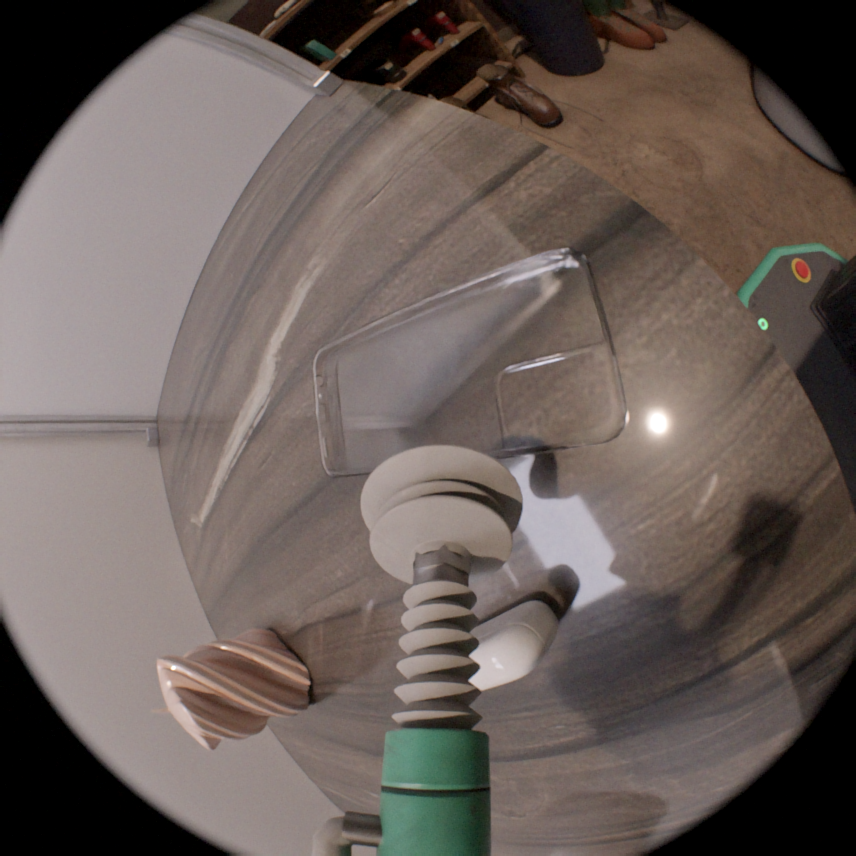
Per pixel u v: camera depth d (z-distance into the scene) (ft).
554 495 0.453
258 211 0.988
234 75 0.603
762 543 0.280
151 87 0.404
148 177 0.746
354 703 0.710
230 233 1.135
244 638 0.865
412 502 0.245
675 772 0.258
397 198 0.610
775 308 1.150
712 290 0.323
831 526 0.207
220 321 1.090
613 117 2.174
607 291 0.407
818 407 1.006
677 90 1.644
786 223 1.385
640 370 0.388
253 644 0.789
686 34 1.122
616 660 0.382
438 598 0.212
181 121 0.642
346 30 1.768
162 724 0.744
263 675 0.732
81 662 0.611
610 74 2.036
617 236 0.391
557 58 2.046
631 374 0.395
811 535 0.230
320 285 0.733
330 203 0.734
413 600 0.218
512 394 0.488
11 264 0.397
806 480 0.245
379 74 2.209
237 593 1.063
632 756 0.324
